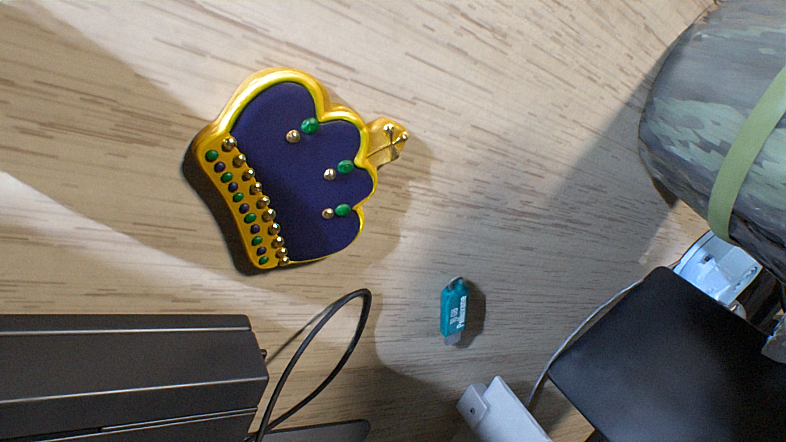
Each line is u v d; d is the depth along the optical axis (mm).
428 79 194
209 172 162
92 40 132
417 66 188
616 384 395
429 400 359
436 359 328
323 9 158
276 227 187
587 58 233
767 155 211
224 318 207
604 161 291
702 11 255
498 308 330
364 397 310
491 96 216
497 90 216
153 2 134
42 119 137
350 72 176
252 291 212
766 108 207
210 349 188
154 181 163
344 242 211
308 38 161
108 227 164
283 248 196
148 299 188
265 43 155
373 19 168
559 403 514
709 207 249
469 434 437
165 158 160
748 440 332
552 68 225
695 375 368
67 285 169
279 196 181
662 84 262
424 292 277
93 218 160
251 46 154
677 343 386
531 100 230
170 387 166
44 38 127
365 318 259
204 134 157
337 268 231
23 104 133
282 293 222
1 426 140
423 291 276
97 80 138
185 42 144
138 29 136
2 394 138
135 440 171
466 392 377
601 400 395
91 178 153
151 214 169
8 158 138
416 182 224
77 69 134
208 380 175
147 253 177
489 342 353
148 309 191
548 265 330
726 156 226
